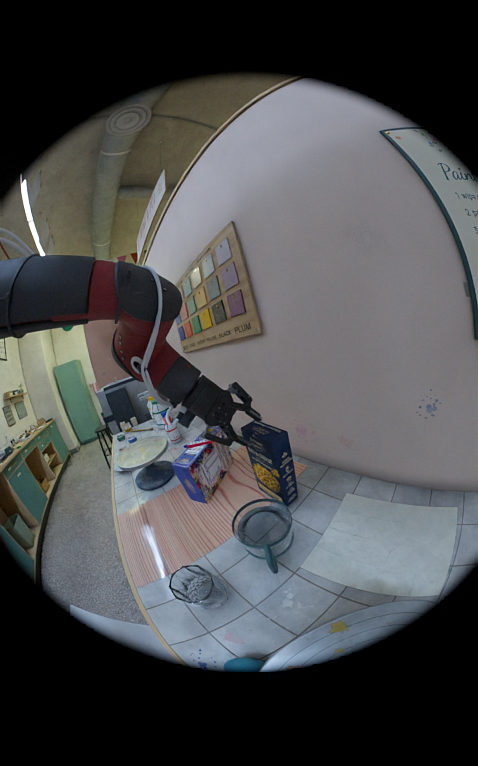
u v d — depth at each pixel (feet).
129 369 0.870
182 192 1.754
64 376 8.661
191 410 1.035
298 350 1.350
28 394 5.905
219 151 1.003
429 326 0.609
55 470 5.179
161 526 1.041
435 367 0.630
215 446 1.619
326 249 0.906
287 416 1.663
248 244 1.339
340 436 1.263
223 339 2.003
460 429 0.515
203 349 2.538
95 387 11.233
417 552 0.313
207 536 0.951
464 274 0.335
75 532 2.312
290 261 1.129
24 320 0.240
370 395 1.002
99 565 1.552
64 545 1.552
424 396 0.712
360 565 0.462
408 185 0.312
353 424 1.150
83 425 9.504
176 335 3.245
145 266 0.592
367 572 0.393
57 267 0.277
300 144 0.548
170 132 1.637
